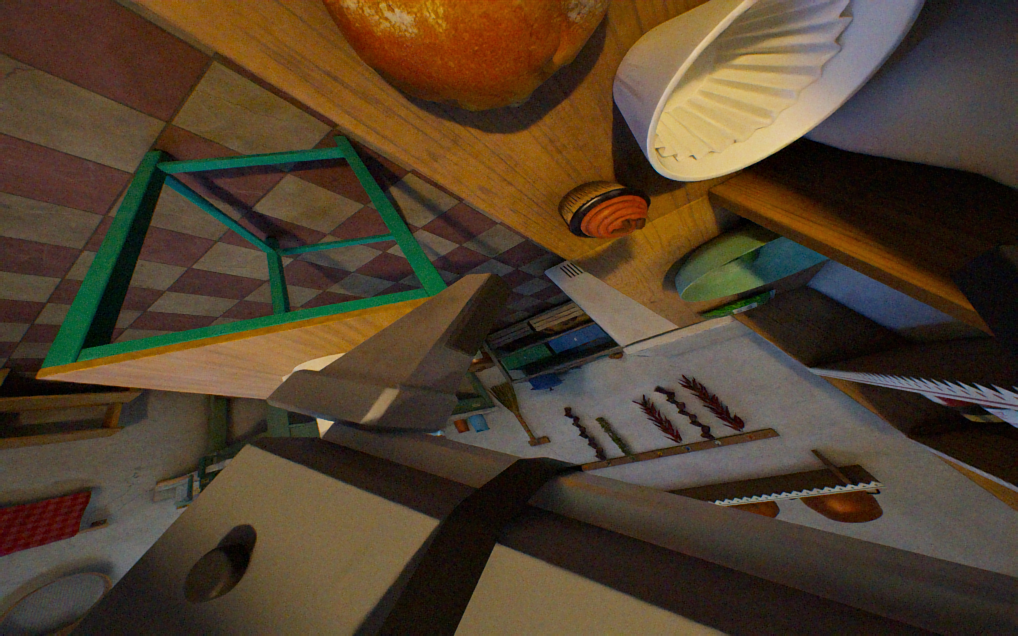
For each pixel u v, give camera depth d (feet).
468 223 3.763
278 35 0.382
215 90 1.913
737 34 0.477
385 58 0.358
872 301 2.507
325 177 2.674
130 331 4.048
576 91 0.552
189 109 1.970
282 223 3.024
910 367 1.522
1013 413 1.092
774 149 0.570
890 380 1.374
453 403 0.215
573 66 0.509
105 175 2.206
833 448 5.118
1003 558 4.040
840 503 4.278
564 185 0.778
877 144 0.579
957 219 0.667
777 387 5.719
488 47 0.334
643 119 0.455
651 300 2.091
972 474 2.287
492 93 0.411
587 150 0.689
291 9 0.364
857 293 2.562
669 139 0.596
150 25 1.593
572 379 7.750
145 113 1.932
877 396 2.649
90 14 1.509
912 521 4.492
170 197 2.484
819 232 0.783
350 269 4.020
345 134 2.375
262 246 2.823
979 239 0.641
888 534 4.563
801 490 4.566
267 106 2.065
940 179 0.700
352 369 0.207
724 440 5.803
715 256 1.192
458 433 8.966
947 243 0.663
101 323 1.098
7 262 2.651
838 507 4.272
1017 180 0.484
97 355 0.976
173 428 5.576
